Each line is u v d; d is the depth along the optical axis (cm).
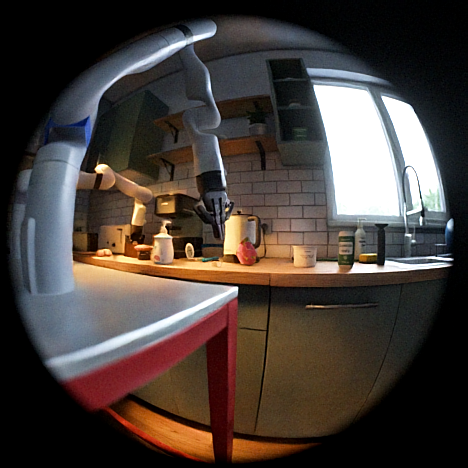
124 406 76.2
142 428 61.2
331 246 108.3
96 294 22.0
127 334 12.8
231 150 121.7
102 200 171.9
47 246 17.5
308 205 113.4
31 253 15.5
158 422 70.1
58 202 18.8
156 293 26.5
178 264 78.5
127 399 84.2
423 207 62.5
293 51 113.5
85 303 17.7
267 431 57.0
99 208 173.1
